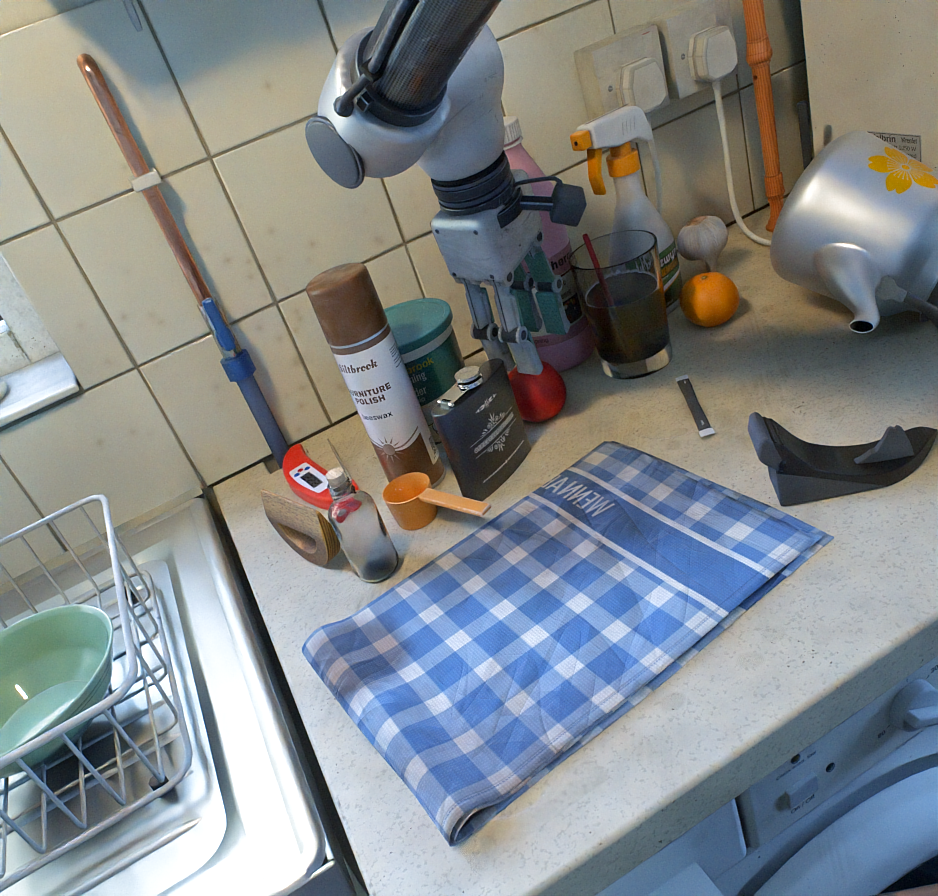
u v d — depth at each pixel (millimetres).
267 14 793
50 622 699
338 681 608
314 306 710
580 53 919
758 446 612
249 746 600
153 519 916
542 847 469
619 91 919
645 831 472
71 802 617
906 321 793
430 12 450
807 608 551
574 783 496
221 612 742
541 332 886
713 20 944
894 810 642
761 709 499
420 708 566
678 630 558
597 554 647
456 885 466
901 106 882
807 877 623
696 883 573
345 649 632
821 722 506
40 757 594
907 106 876
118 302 831
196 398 898
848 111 945
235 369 870
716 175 1070
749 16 922
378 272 931
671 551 625
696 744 493
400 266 939
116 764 631
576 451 780
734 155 1070
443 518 756
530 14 896
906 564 556
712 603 568
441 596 661
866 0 861
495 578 659
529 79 922
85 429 862
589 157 852
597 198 1011
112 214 801
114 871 552
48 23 726
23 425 836
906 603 530
